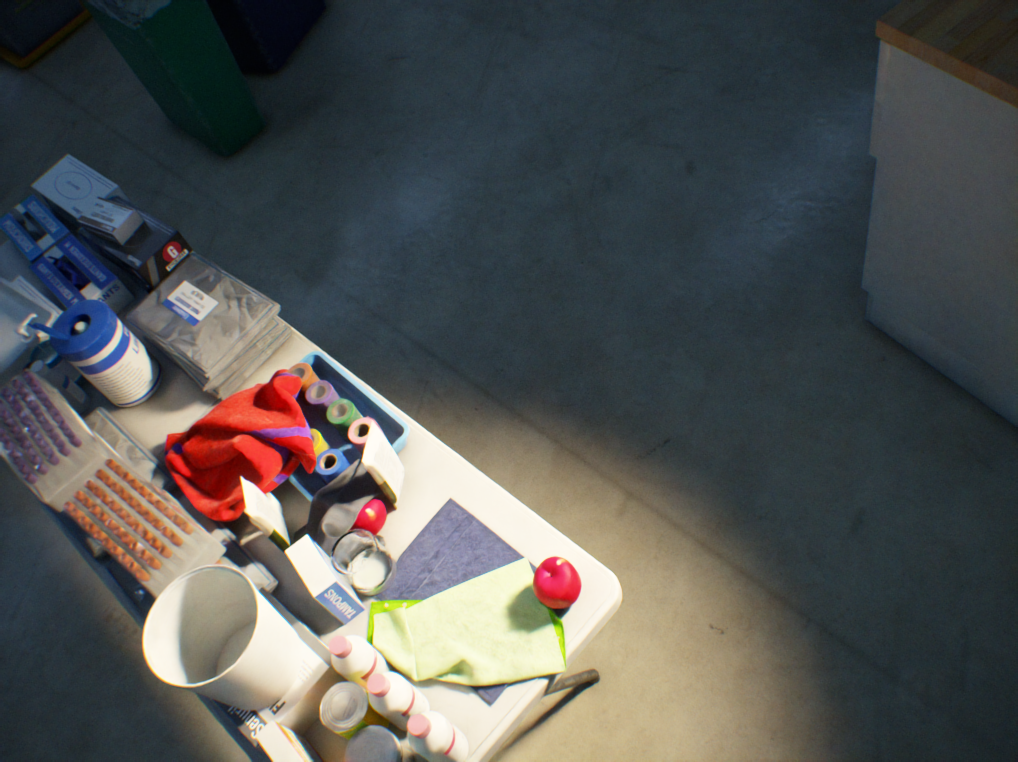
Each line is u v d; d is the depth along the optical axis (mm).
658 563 2330
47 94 4076
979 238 2001
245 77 3809
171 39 3130
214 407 1827
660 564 2328
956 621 2101
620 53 3382
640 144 3115
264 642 1364
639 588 2307
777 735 2058
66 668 2533
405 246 3099
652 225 2917
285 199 3354
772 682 2120
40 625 2625
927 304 2300
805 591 2213
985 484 2254
